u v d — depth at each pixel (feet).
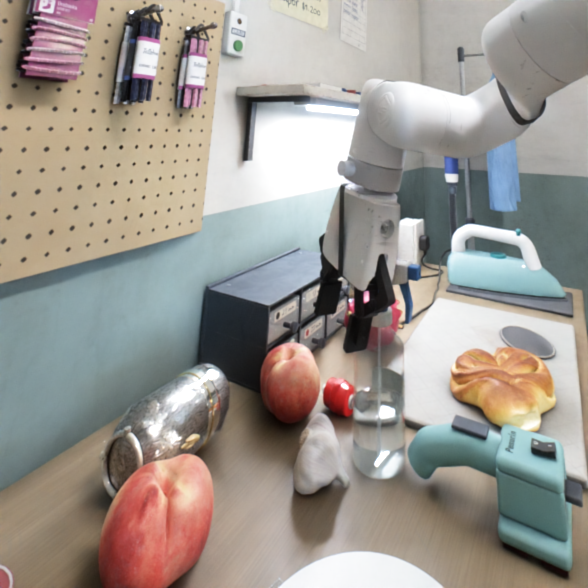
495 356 2.090
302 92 2.488
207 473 1.294
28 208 1.589
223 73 2.667
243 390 2.054
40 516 1.372
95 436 1.730
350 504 1.439
